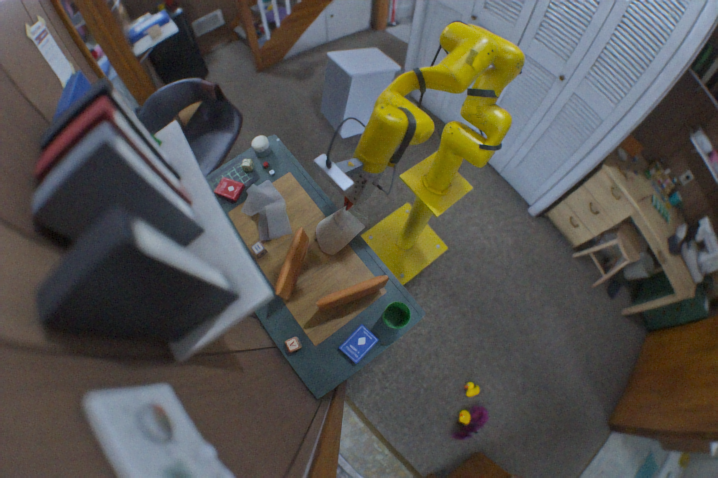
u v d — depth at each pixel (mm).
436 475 1143
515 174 1797
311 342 715
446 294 1599
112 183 175
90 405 97
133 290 149
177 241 292
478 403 1324
